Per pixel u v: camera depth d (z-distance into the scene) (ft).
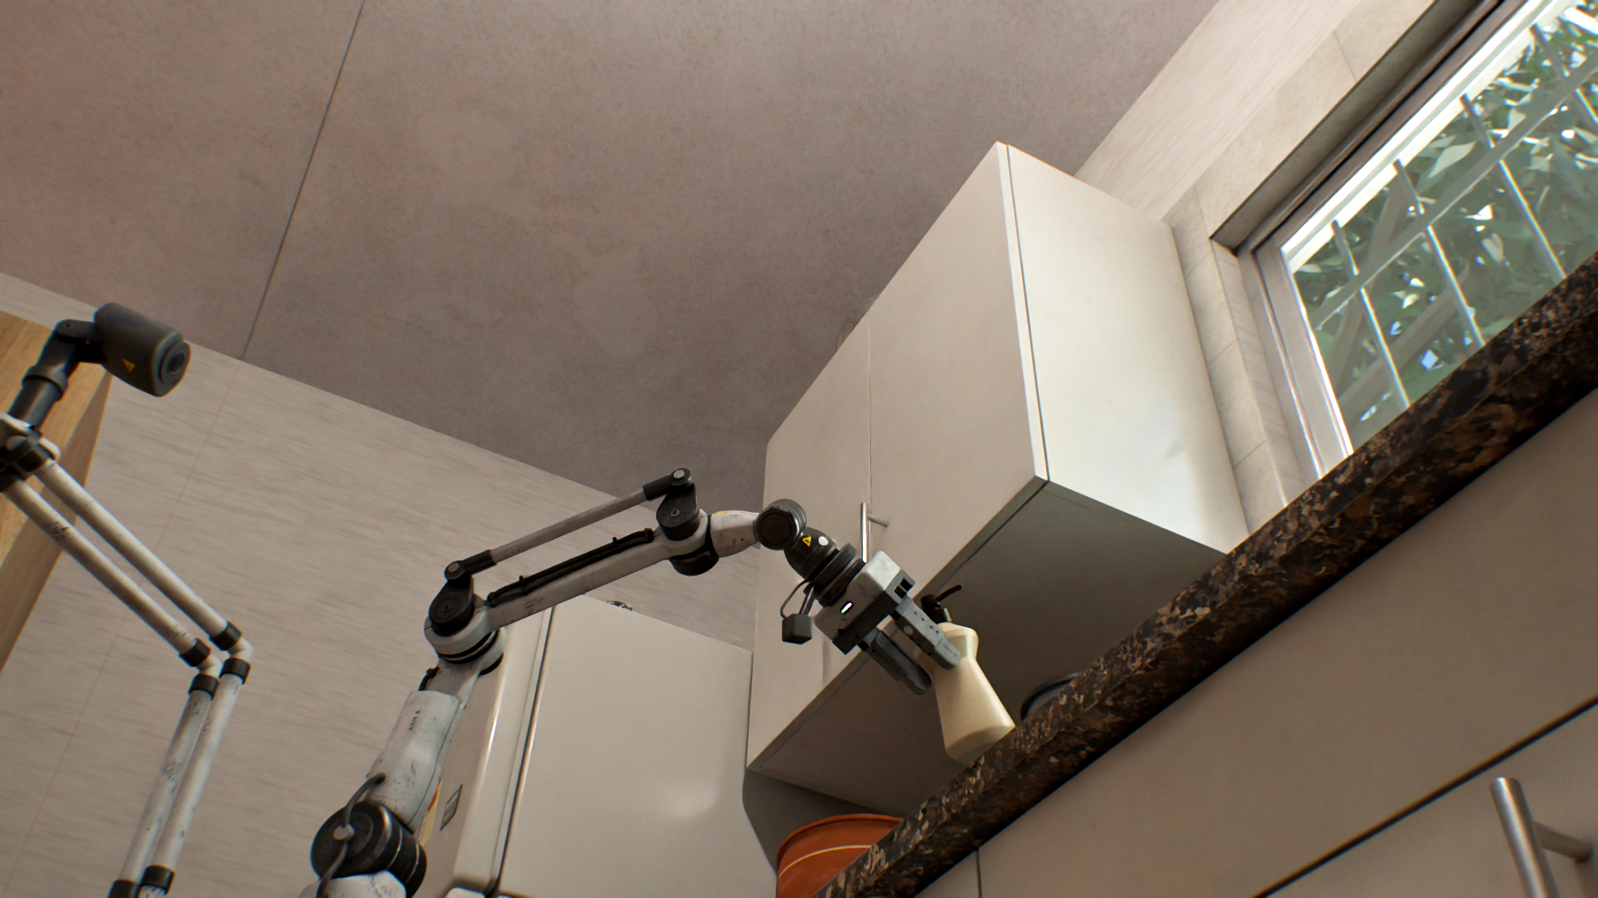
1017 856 3.143
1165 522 5.609
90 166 8.837
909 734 6.729
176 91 8.424
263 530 9.240
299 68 8.282
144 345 4.038
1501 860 2.042
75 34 8.168
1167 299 6.792
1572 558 2.116
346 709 8.746
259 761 8.287
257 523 9.251
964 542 5.723
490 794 6.442
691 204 8.869
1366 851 2.272
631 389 10.062
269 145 8.677
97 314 4.065
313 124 8.556
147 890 3.646
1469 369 2.282
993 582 5.870
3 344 7.242
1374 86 6.332
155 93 8.439
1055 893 2.972
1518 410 2.245
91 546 3.998
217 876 7.781
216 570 8.905
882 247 9.060
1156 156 7.776
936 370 6.613
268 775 8.262
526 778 6.578
